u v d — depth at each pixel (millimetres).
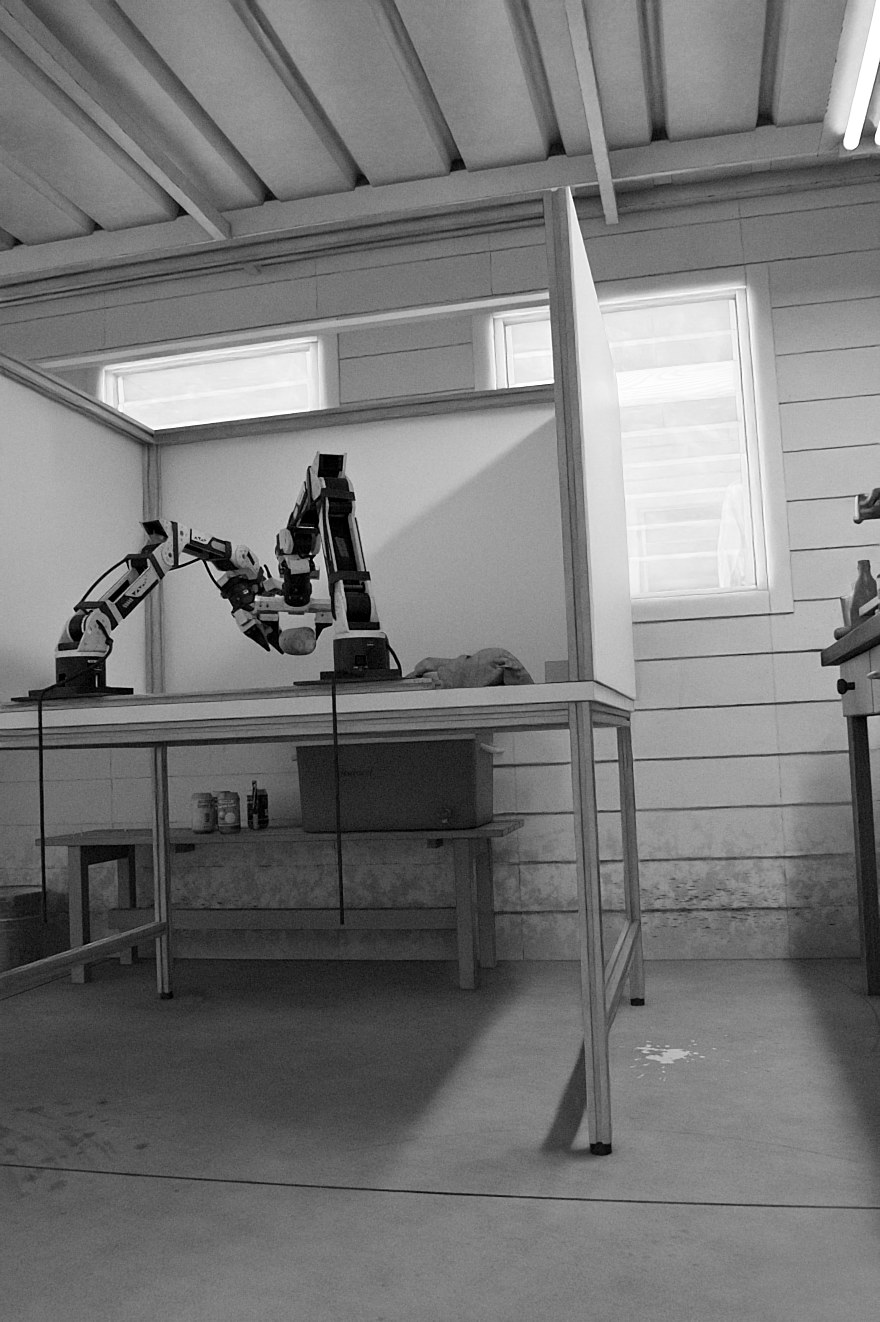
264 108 2897
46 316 3964
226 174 3237
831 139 2551
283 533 2361
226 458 3165
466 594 2977
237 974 3376
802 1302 1259
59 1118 2048
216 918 3388
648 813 3377
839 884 3234
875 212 3336
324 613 2441
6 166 3112
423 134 3069
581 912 1798
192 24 2524
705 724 3354
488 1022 2668
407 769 3128
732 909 3303
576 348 1851
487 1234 1492
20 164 3165
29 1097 2183
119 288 3895
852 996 2738
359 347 3683
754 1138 1804
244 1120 2010
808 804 3273
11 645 2517
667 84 2863
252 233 3447
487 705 1854
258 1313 1295
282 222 3426
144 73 2706
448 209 1919
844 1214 1491
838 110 2429
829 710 3276
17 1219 1585
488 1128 1919
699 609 3371
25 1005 3027
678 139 3147
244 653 3113
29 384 2624
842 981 2909
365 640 1955
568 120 3026
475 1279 1363
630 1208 1555
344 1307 1304
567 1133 1876
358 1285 1359
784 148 3089
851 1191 1566
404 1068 2309
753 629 3339
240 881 3659
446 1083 2192
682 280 3447
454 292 3620
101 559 2931
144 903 3728
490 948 3337
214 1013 2870
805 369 3354
